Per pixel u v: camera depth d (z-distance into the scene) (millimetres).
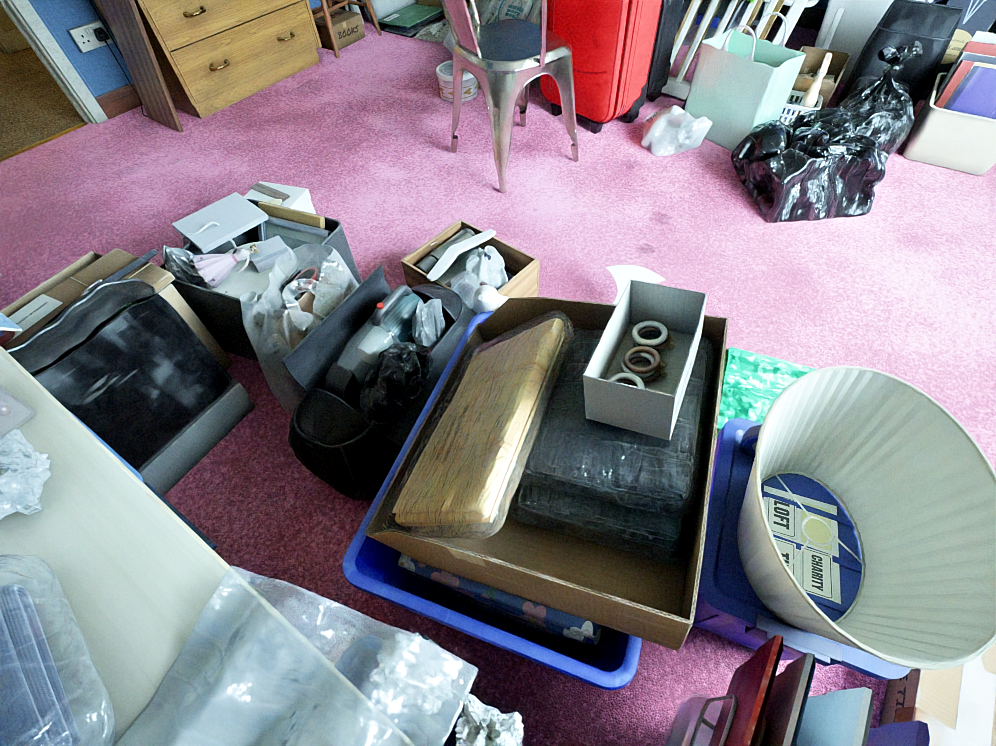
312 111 2389
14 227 1890
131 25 2031
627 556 643
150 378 1035
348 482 1052
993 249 1631
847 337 1424
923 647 547
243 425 1311
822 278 1573
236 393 1258
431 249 1473
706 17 2200
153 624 344
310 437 1012
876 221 1739
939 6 1862
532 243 1728
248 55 2396
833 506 813
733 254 1660
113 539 382
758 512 622
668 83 2336
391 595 655
